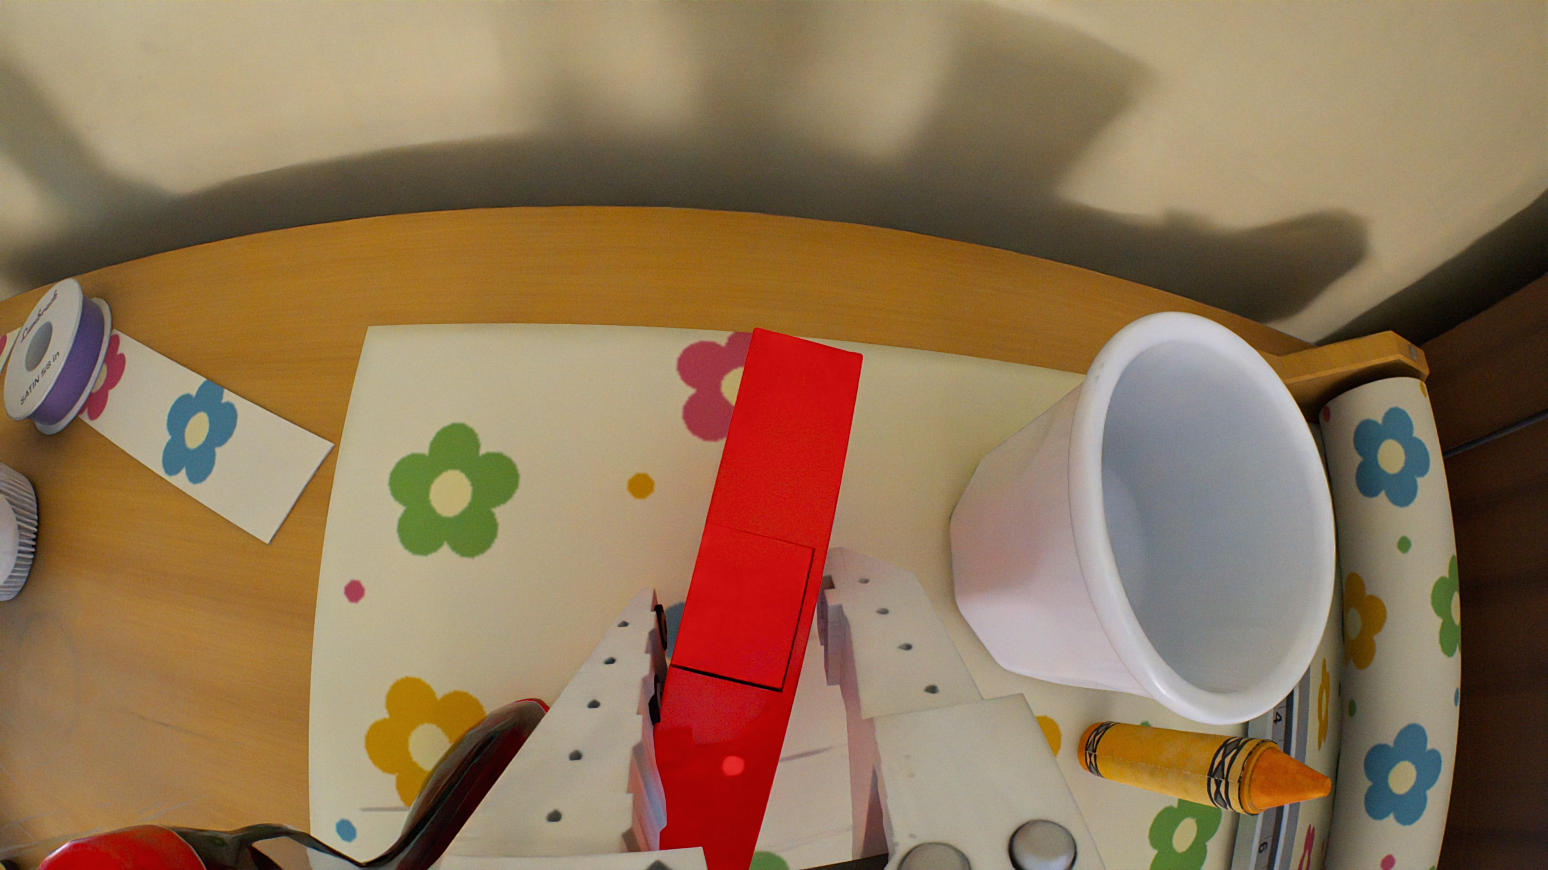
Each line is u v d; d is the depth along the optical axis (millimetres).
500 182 226
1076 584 99
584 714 79
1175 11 105
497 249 184
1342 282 191
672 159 214
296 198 219
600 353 176
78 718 138
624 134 201
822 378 102
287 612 155
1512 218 78
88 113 126
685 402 174
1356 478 148
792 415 100
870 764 60
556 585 161
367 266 182
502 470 167
